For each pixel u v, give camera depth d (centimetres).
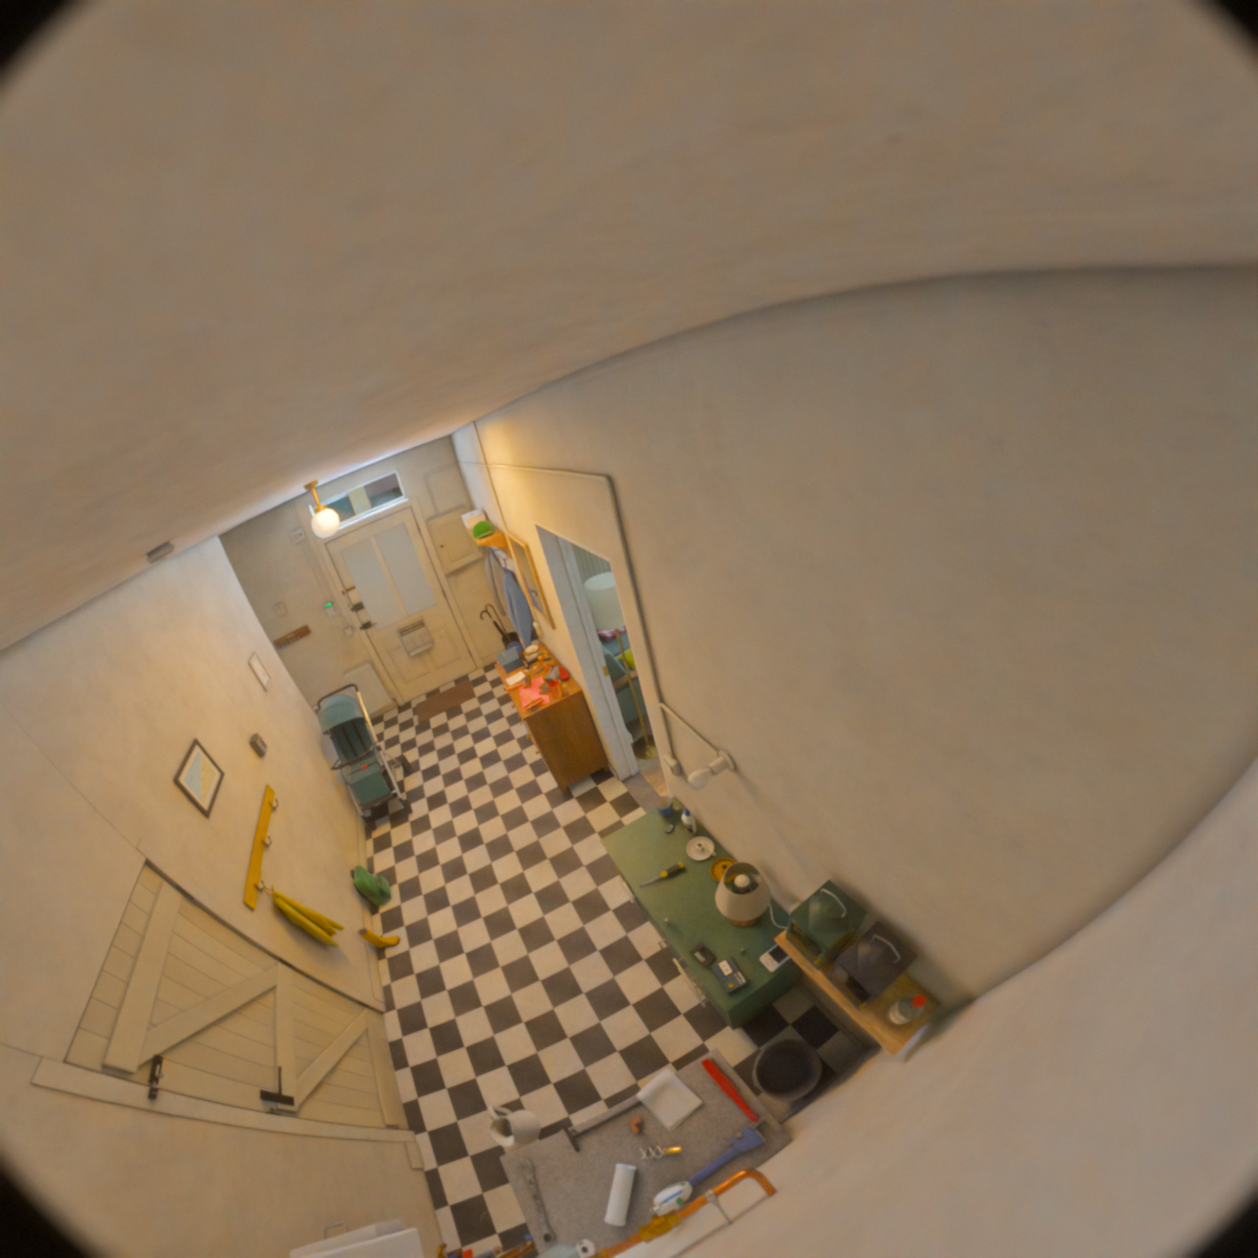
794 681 87.9
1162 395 17.8
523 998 185.4
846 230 20.3
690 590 111.3
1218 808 18.8
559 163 10.6
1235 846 14.0
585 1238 47.4
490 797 333.6
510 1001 183.9
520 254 19.3
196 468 33.3
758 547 81.1
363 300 17.6
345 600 406.7
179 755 130.8
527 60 5.1
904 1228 13.1
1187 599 21.1
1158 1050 9.5
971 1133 19.6
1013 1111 17.6
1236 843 14.0
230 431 28.5
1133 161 5.3
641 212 16.7
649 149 10.6
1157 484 21.2
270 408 29.2
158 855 90.8
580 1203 57.0
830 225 19.6
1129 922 24.5
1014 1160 12.1
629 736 321.6
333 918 191.5
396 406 66.3
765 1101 119.1
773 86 6.8
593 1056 152.9
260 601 354.0
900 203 14.9
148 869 83.6
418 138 6.9
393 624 445.8
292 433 46.2
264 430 35.9
